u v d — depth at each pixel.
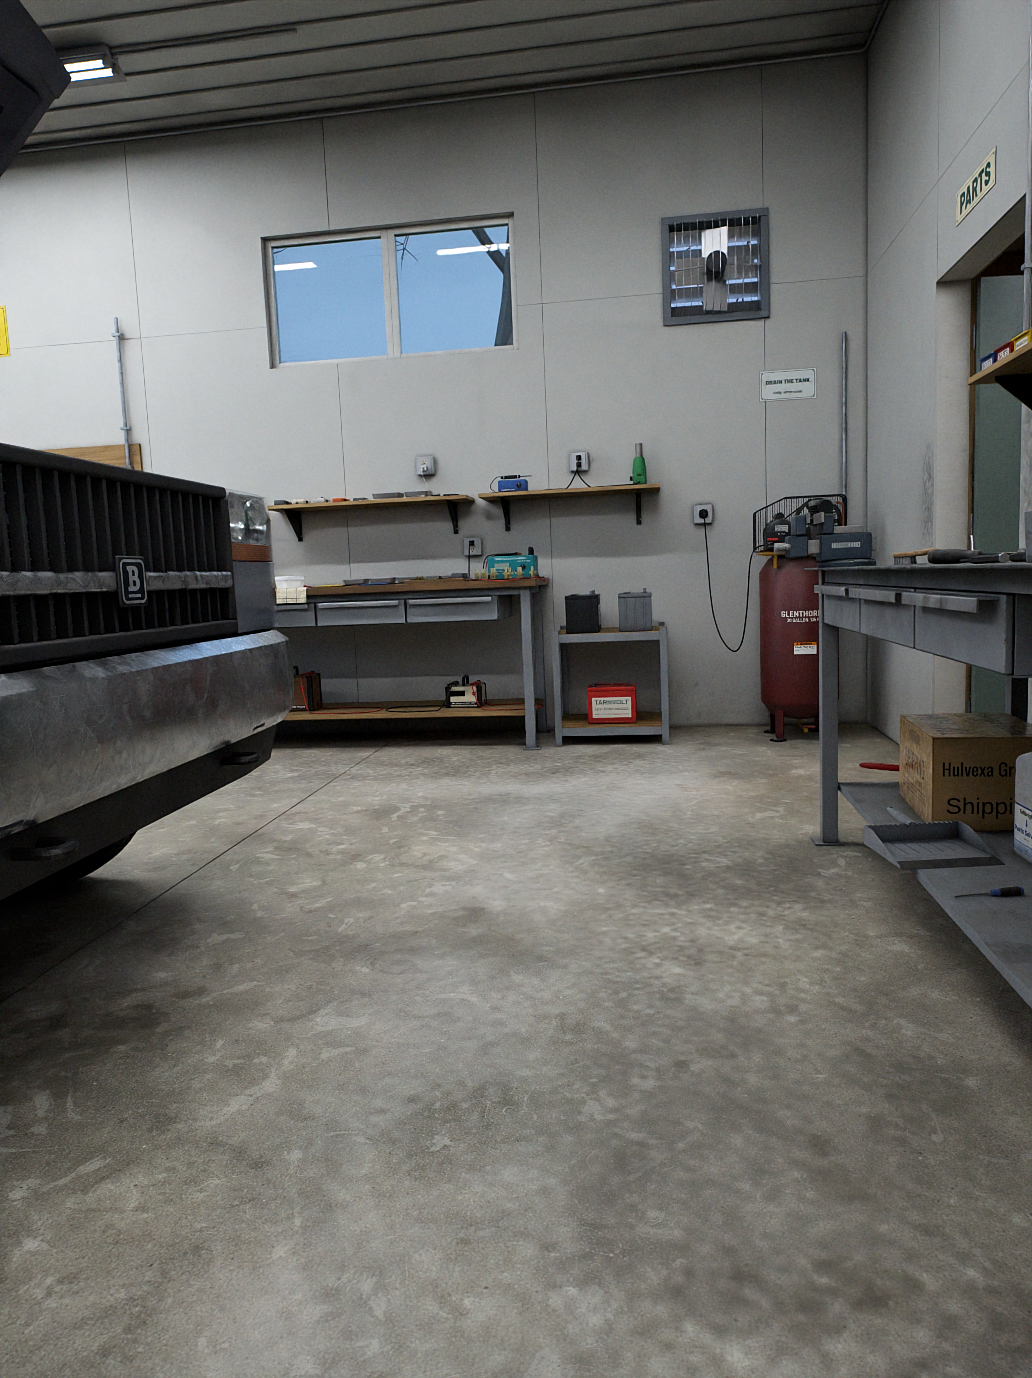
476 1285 1.194
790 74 4.880
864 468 5.062
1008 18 3.005
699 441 5.167
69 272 5.564
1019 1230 1.250
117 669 1.710
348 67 4.817
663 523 5.248
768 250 4.987
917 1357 1.058
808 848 2.972
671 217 5.036
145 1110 1.630
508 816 3.529
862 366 5.001
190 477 5.610
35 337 5.643
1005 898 1.924
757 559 5.199
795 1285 1.171
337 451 5.463
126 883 2.911
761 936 2.281
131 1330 1.145
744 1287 1.172
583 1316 1.137
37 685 1.482
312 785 4.224
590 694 4.973
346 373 5.400
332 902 2.656
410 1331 1.125
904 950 2.164
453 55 4.748
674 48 4.770
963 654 1.637
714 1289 1.170
